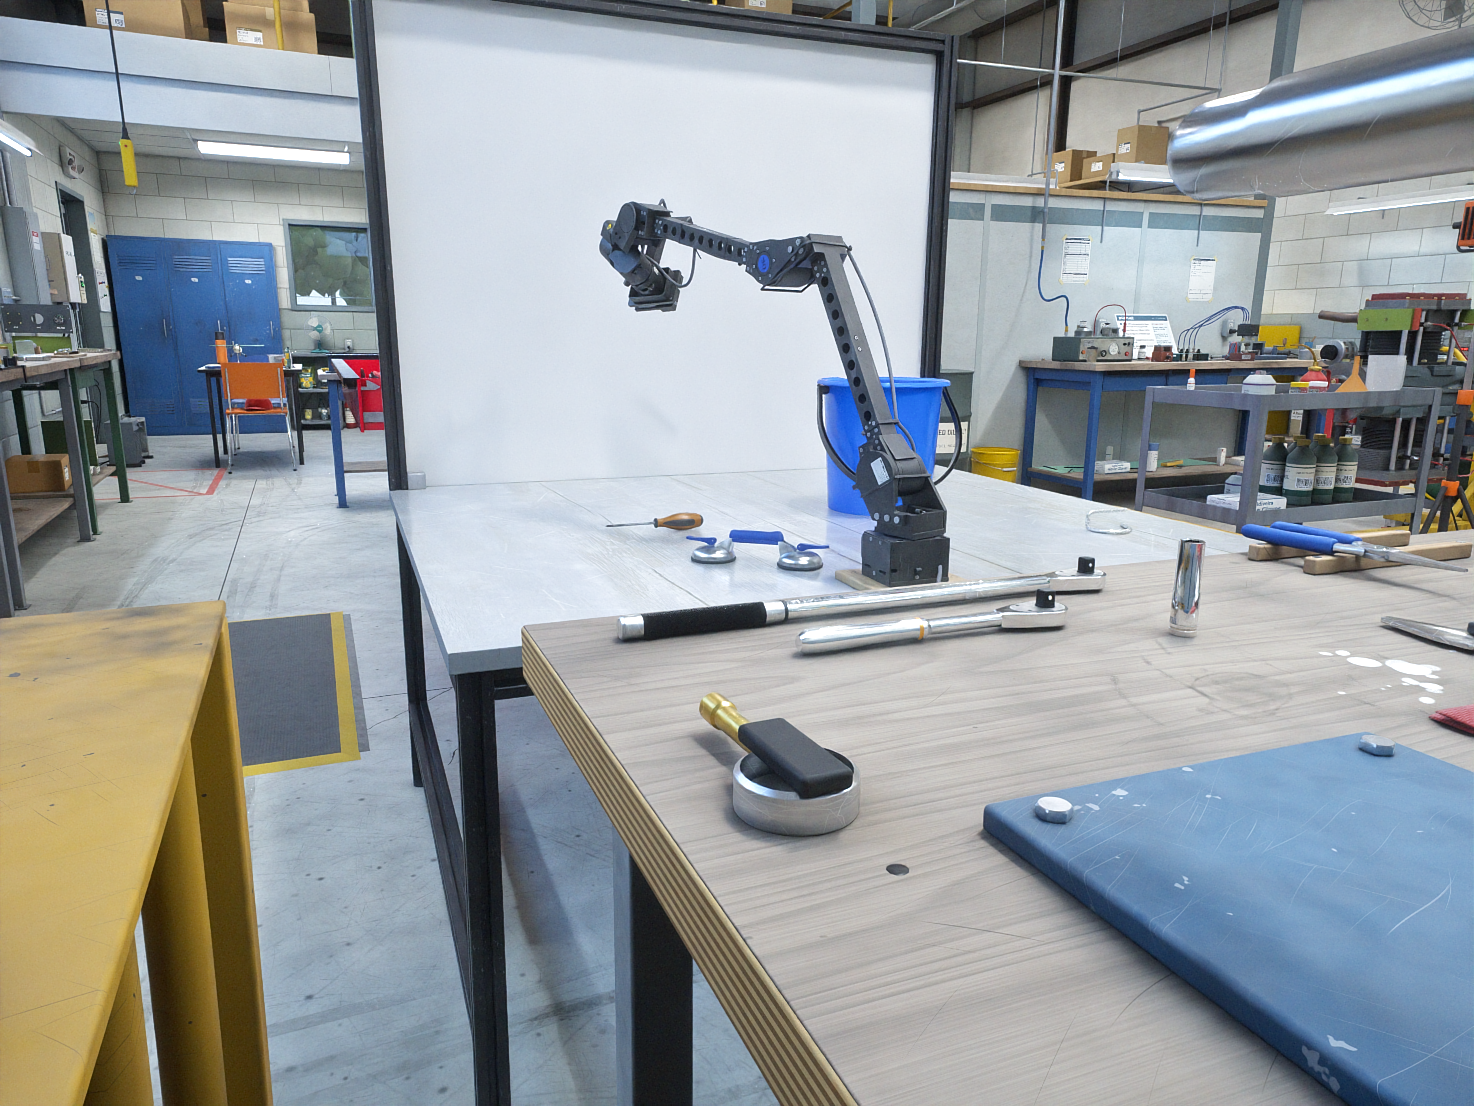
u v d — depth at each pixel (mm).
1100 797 421
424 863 2135
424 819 2323
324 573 4586
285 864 2133
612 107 2369
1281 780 440
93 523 5356
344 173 10485
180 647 483
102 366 5945
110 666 457
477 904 1270
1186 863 371
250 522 5732
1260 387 3203
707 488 2399
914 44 2565
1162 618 725
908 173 2674
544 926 1915
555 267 2395
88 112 6510
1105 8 10868
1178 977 326
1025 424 6583
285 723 2851
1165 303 6870
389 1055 1584
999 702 559
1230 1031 302
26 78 6366
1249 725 532
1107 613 736
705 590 1472
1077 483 6186
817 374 2697
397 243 2262
